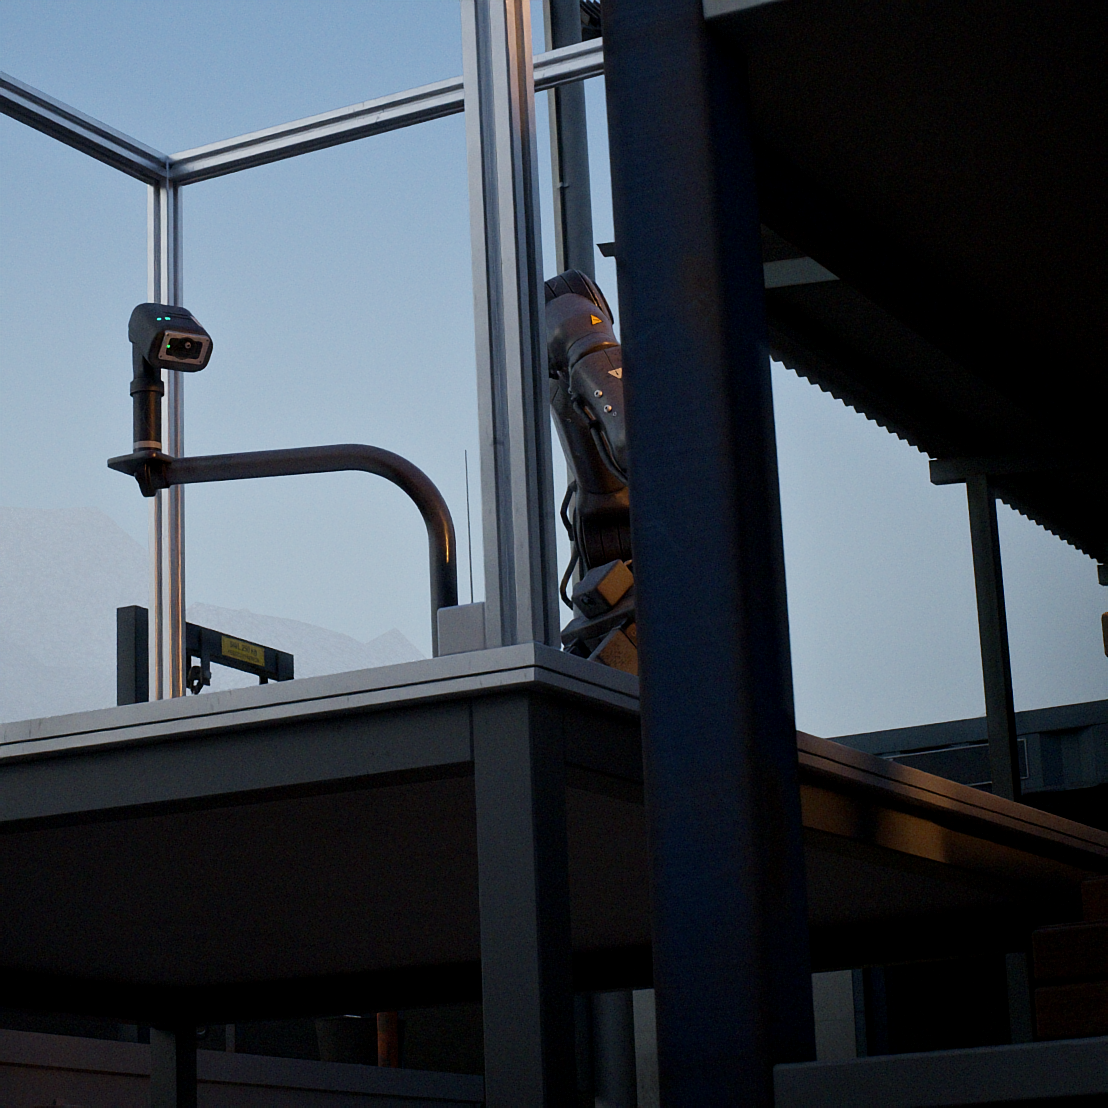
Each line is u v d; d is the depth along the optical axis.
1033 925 2.497
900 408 7.182
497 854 1.489
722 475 0.943
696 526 0.943
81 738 1.646
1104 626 1.931
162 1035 2.972
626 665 2.009
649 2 1.008
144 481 2.801
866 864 2.196
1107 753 10.462
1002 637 7.402
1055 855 2.148
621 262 0.985
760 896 0.897
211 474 2.798
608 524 2.558
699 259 0.970
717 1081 0.886
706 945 0.901
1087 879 1.410
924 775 1.921
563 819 1.508
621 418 2.207
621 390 2.232
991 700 7.361
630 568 2.083
